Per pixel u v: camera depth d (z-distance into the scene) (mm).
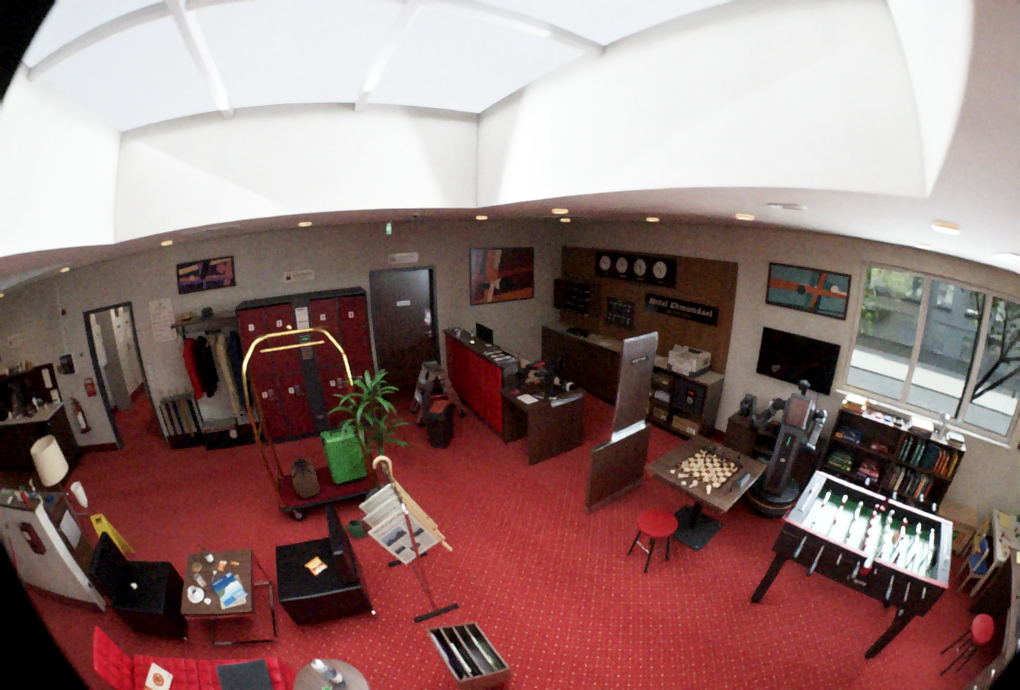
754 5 853
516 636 1875
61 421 1604
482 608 2106
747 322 3908
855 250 2691
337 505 3022
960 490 1562
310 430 4125
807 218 1855
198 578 1212
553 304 6756
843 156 803
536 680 1520
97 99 538
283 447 3830
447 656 1363
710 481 2526
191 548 1825
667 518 2498
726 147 1161
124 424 3144
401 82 1922
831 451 3027
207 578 1335
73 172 583
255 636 1334
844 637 1246
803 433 2597
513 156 2356
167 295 3036
